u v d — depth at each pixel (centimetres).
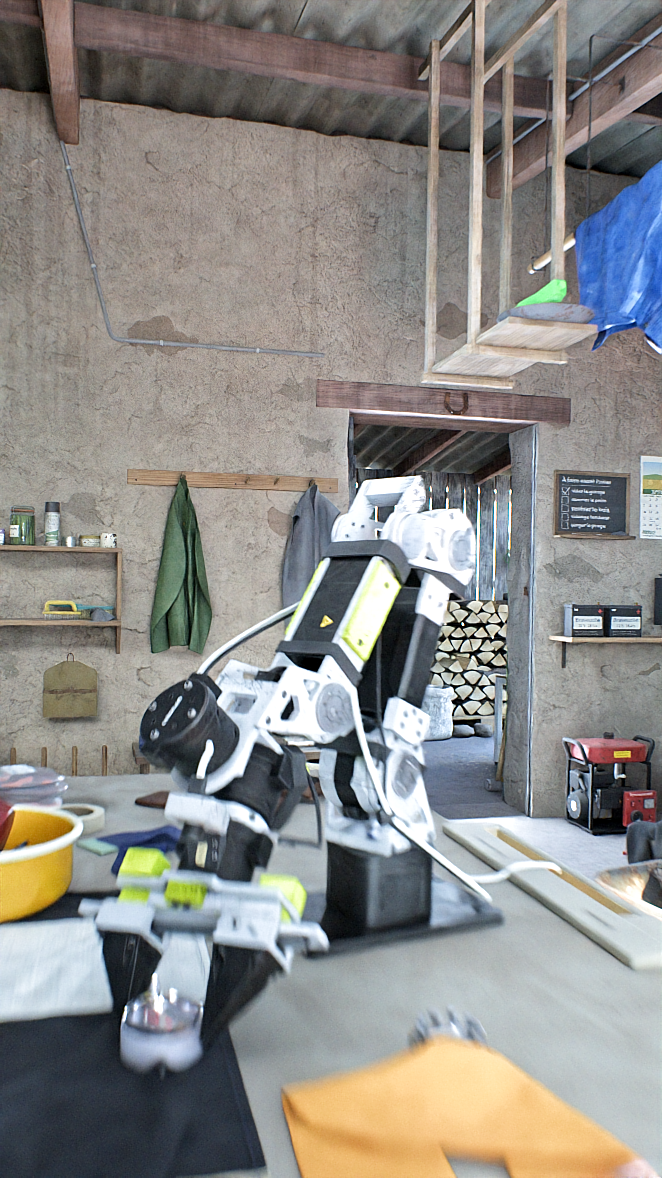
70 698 399.9
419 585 89.4
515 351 277.4
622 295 265.8
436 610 87.3
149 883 66.7
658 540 478.9
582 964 76.1
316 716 73.2
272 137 425.9
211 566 421.7
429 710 691.7
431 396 445.6
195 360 418.5
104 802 129.7
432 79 310.0
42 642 403.4
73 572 406.3
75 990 69.2
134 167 410.3
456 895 89.8
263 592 427.7
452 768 589.1
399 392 441.6
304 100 399.2
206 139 418.7
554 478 462.0
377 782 79.4
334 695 74.4
